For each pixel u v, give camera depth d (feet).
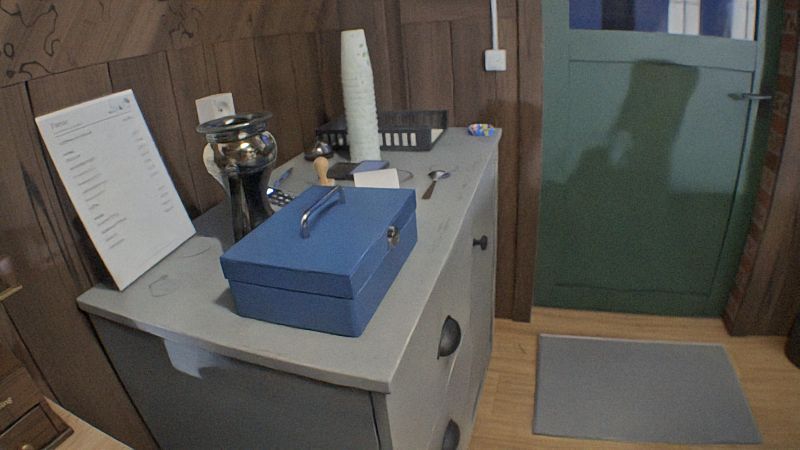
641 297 6.021
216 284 2.048
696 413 4.257
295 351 1.573
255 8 3.361
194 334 1.687
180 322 1.767
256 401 1.788
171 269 2.216
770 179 4.470
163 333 1.759
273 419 1.809
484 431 4.603
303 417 1.720
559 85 5.223
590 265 6.128
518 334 6.103
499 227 5.874
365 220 1.891
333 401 1.601
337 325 1.619
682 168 5.130
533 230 5.679
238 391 1.803
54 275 1.910
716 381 4.612
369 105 3.460
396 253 1.967
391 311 1.767
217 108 2.864
